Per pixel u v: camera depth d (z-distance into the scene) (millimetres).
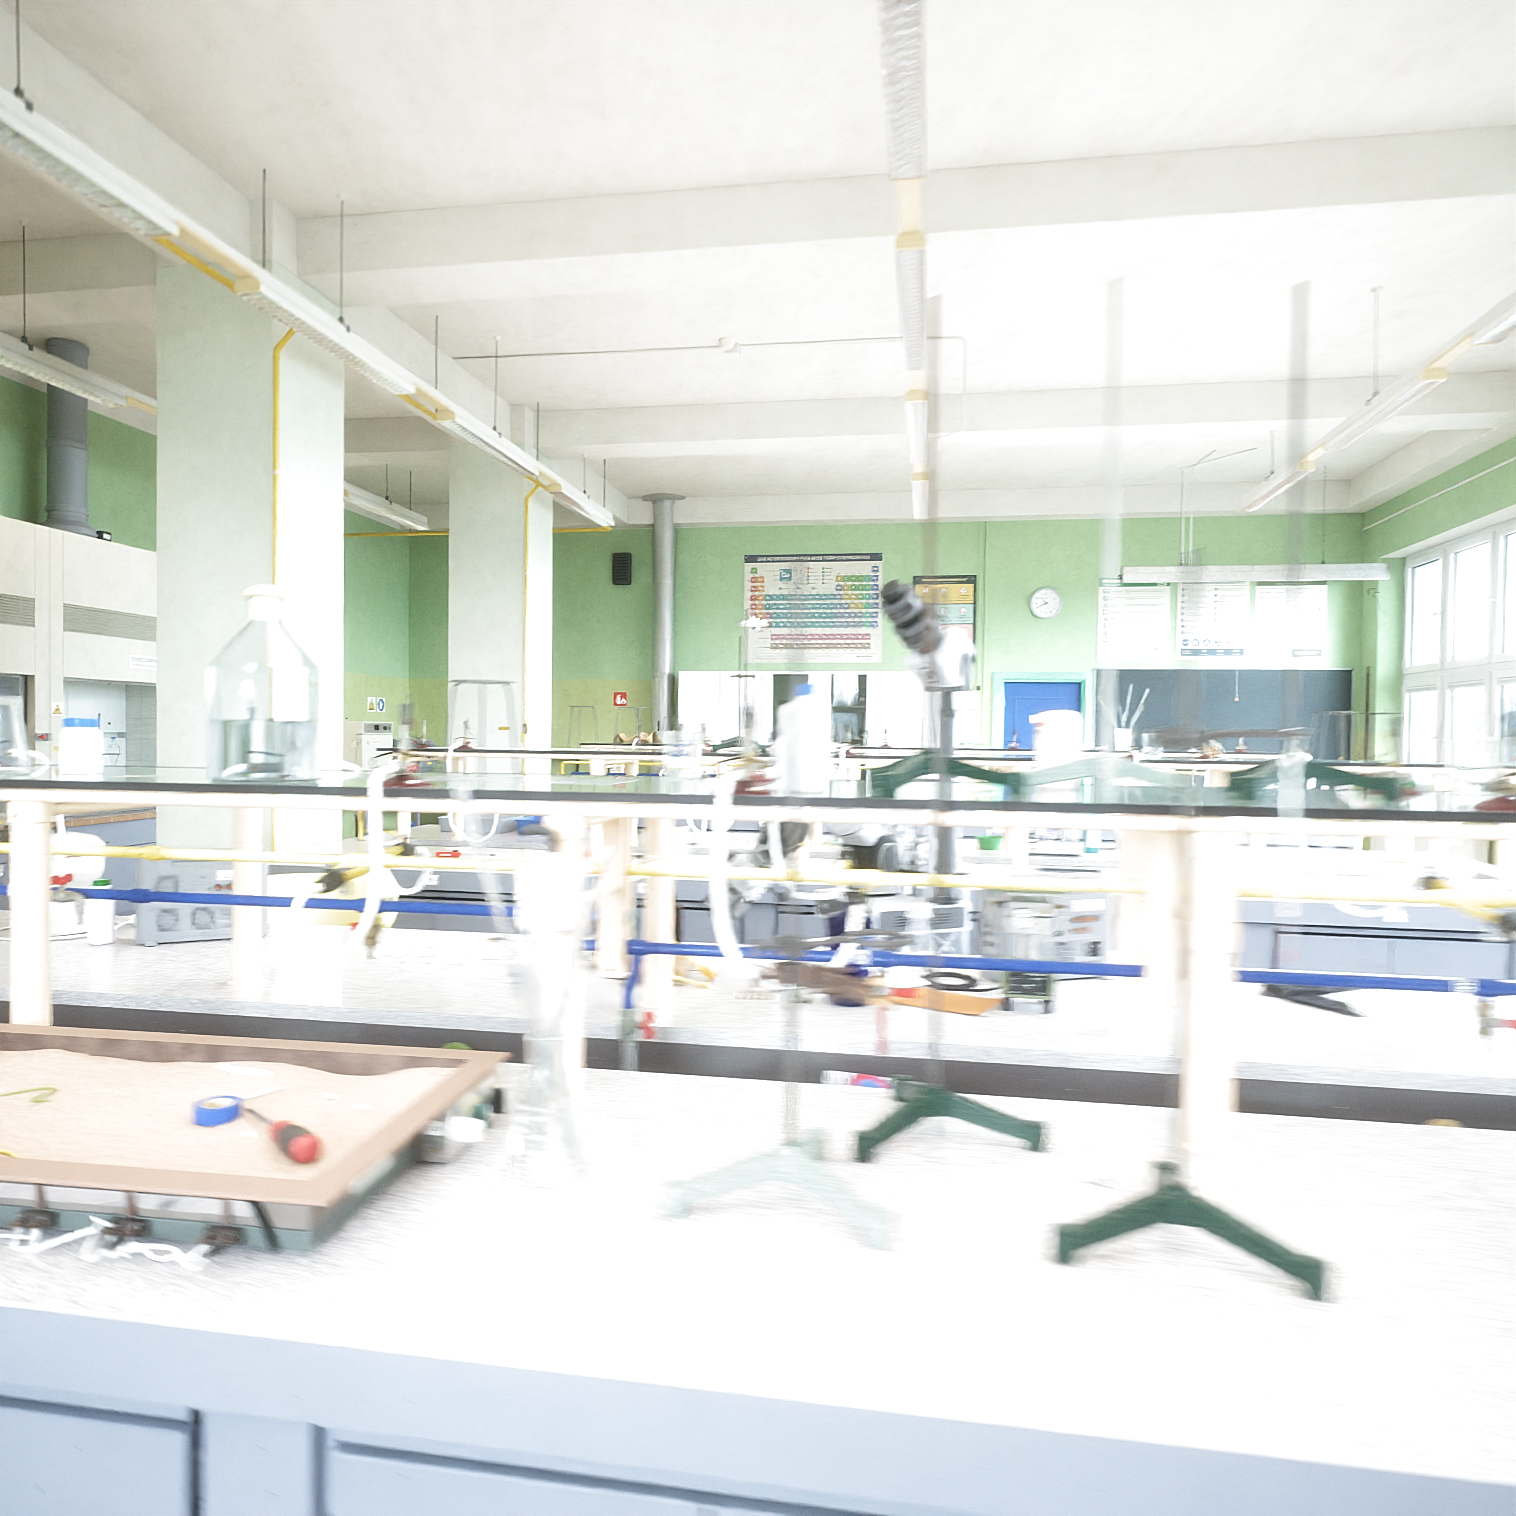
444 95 4010
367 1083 1528
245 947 2316
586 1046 2055
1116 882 1746
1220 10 3491
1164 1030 2042
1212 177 4309
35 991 1760
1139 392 7237
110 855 2063
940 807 1484
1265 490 7304
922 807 1510
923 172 3205
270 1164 1239
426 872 2275
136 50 3764
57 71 3756
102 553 6241
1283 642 10077
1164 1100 1875
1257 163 4280
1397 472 8750
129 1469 1042
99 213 4417
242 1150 1279
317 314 4544
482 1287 1072
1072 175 4402
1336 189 4231
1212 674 10173
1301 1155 1437
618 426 7864
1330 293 5696
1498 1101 1783
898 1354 965
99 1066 1591
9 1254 1128
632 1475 955
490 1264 1118
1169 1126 1538
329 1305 1035
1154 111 4059
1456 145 4155
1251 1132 1519
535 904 1527
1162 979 1712
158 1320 1006
